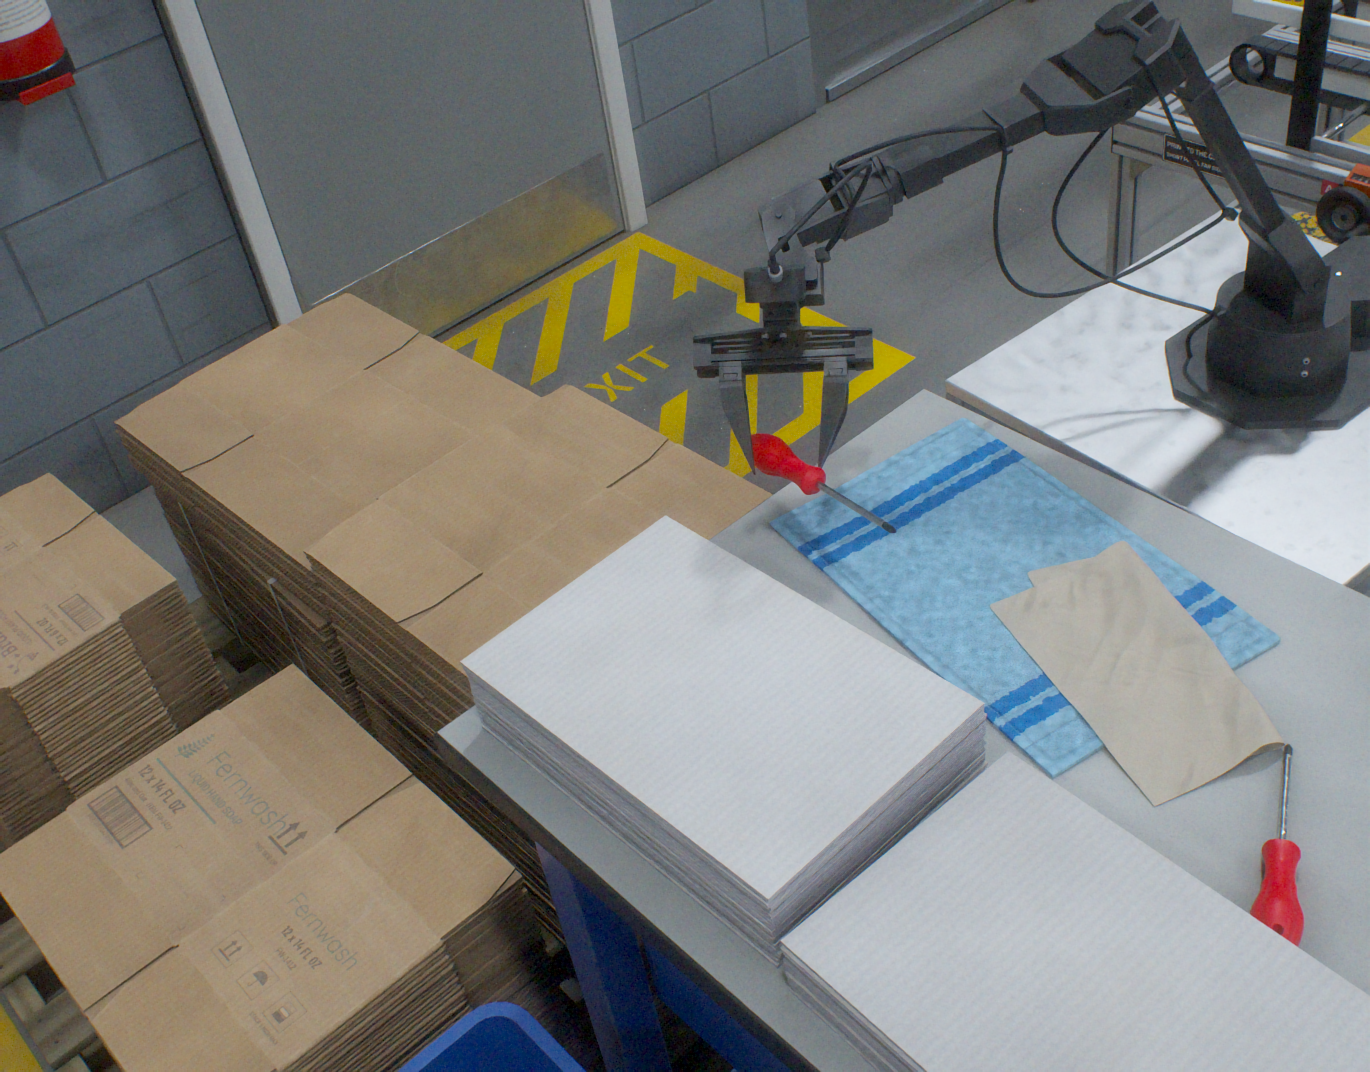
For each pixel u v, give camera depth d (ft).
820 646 3.778
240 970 5.071
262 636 7.642
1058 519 4.379
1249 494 4.646
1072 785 3.674
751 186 12.141
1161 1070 2.920
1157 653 3.919
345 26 9.558
